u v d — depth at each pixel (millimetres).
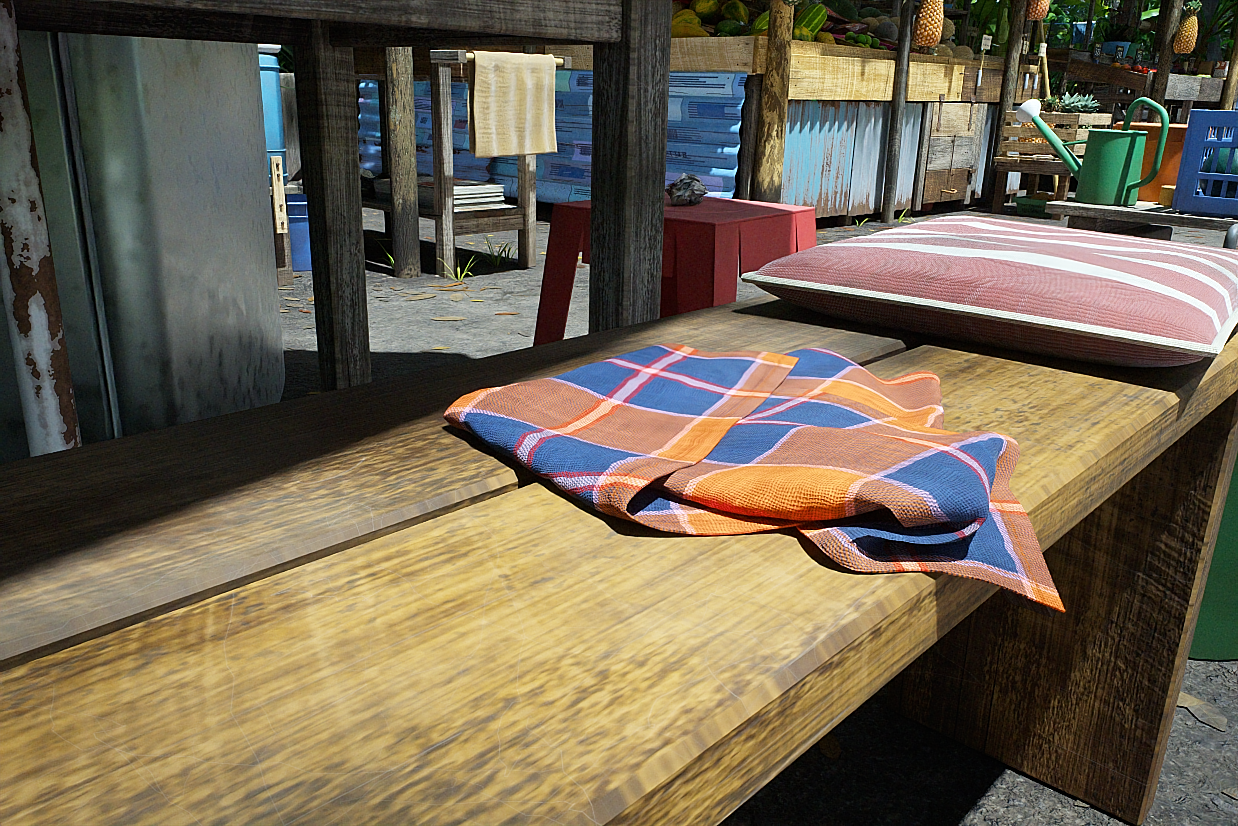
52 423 795
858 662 263
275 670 231
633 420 401
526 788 195
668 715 219
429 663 236
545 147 3086
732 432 382
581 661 239
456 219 3088
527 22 746
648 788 200
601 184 870
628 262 871
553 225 1282
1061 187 5130
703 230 1147
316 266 1237
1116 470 420
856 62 4328
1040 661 860
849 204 4641
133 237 1165
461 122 5150
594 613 261
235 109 1442
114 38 1101
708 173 4073
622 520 318
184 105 1245
